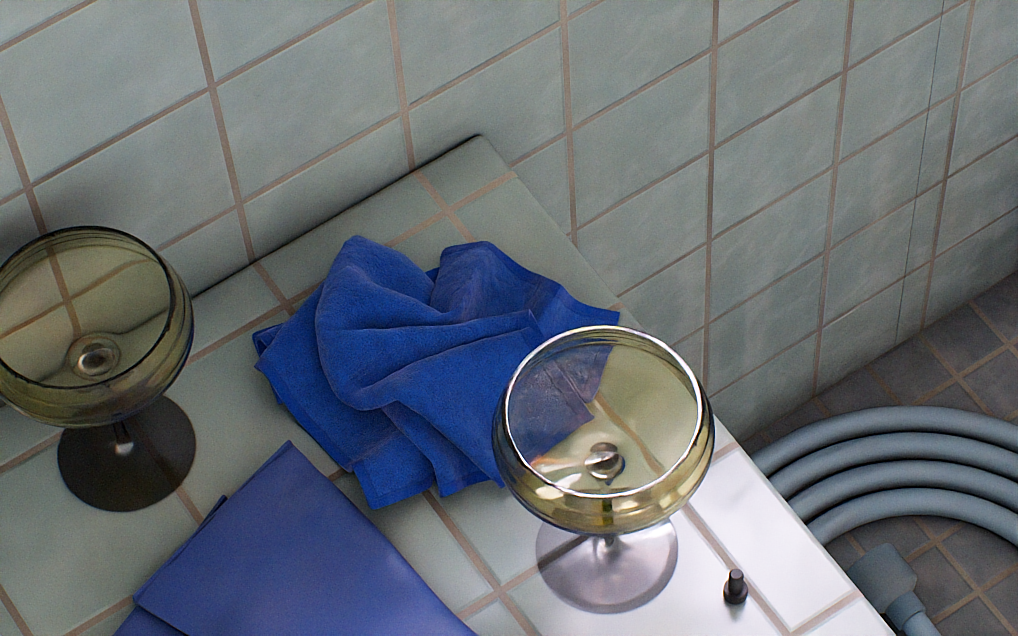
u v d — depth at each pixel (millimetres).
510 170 1583
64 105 1359
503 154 1636
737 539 1452
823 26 1750
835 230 1978
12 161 1368
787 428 2163
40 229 1422
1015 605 2076
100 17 1327
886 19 1792
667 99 1702
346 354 1476
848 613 1427
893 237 2045
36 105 1347
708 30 1670
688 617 1430
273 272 1552
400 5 1464
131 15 1339
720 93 1735
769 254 1944
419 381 1461
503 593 1441
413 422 1468
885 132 1911
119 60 1359
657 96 1692
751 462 1477
